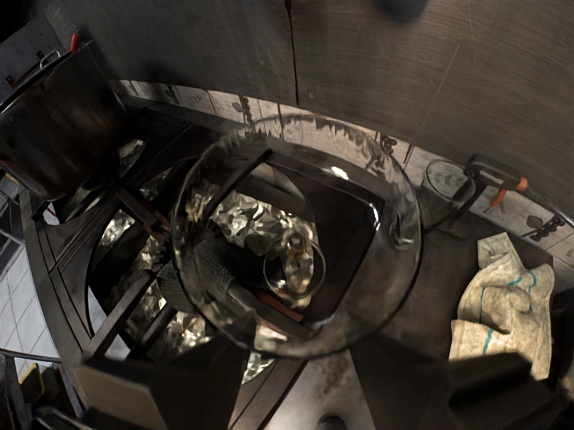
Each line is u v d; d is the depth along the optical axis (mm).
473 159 245
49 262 414
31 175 380
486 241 326
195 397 52
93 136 465
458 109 270
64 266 403
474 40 188
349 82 350
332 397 247
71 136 409
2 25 1419
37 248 449
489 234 335
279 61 392
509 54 169
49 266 407
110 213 476
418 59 254
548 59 136
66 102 367
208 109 670
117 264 575
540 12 108
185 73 577
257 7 315
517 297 214
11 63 438
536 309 242
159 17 434
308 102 438
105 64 823
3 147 291
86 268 397
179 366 60
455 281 305
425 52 240
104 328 294
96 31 625
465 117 271
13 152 314
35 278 395
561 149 189
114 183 505
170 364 60
